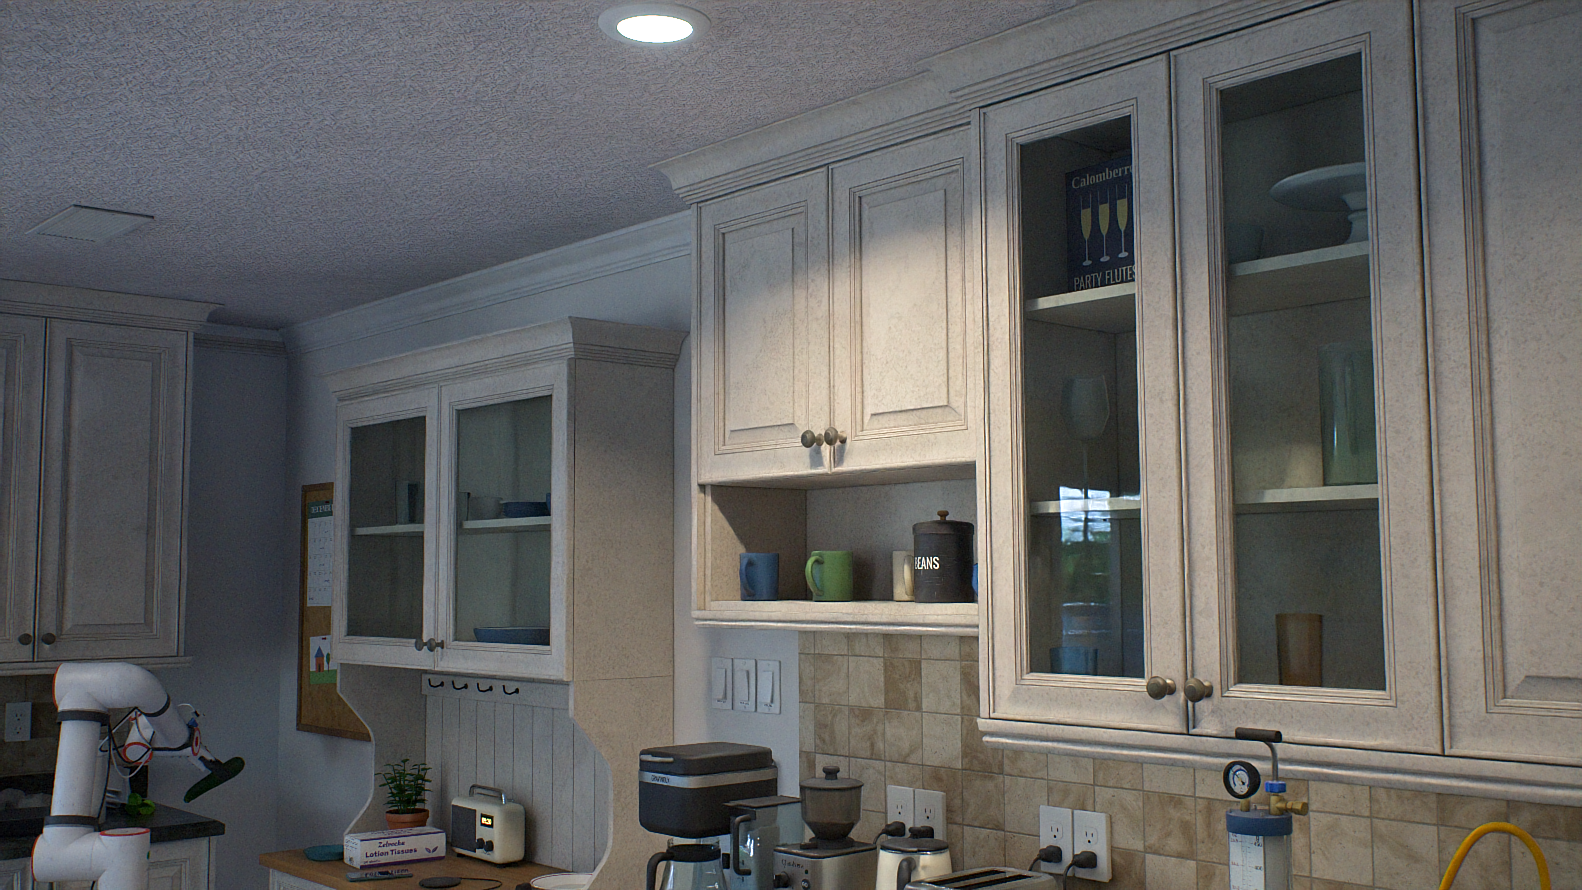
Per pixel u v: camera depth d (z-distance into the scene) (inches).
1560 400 71.55
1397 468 77.24
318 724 194.47
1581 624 70.32
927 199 105.04
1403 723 76.36
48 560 173.68
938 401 103.26
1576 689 70.60
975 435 100.73
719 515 122.42
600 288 154.12
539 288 161.97
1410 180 77.60
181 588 183.17
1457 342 75.37
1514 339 73.27
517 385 142.61
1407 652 76.37
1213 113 86.48
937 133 104.60
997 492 96.64
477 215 142.12
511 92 106.42
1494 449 74.11
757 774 114.77
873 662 122.45
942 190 104.05
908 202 106.37
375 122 113.20
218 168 125.53
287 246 154.80
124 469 179.78
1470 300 74.89
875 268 108.43
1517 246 73.40
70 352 176.84
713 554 121.74
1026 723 93.62
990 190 98.43
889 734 120.71
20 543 171.75
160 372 183.75
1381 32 79.18
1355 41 80.22
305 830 196.43
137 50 97.64
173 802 194.23
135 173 126.93
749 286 118.57
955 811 115.23
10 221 143.50
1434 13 77.22
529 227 147.05
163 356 183.84
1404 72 78.16
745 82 104.54
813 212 113.65
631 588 139.34
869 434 108.08
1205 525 85.35
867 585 122.81
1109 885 104.64
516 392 142.58
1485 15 75.50
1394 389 77.59
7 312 184.05
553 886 143.16
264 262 162.48
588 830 149.60
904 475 112.03
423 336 180.60
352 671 168.72
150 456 182.05
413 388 157.17
